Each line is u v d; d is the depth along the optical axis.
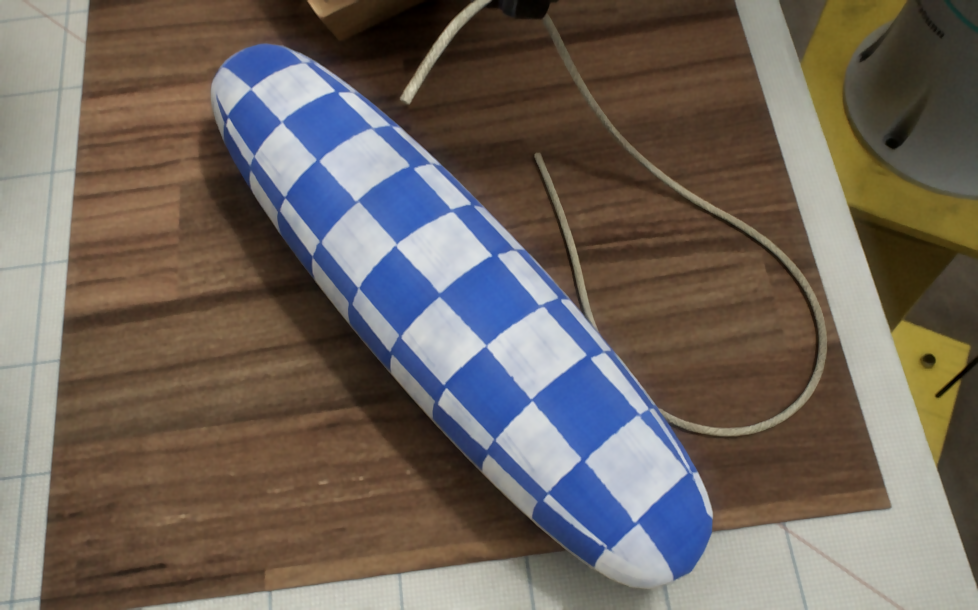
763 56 0.470
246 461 0.391
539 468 0.329
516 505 0.350
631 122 0.455
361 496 0.383
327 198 0.374
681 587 0.363
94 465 0.394
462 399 0.342
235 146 0.405
